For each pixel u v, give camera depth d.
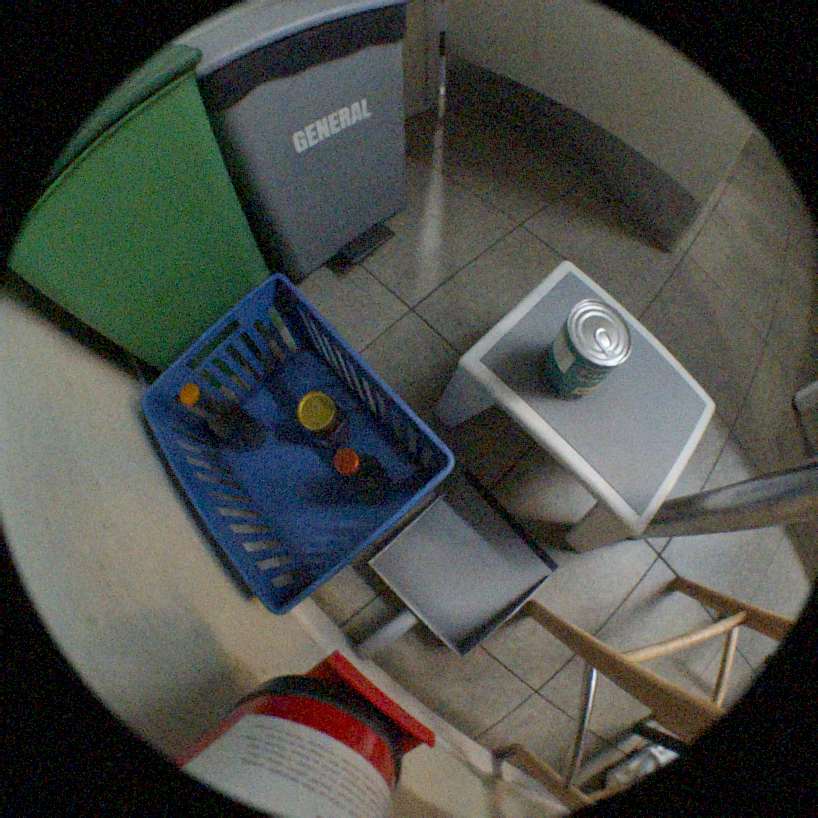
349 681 0.189
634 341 0.490
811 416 0.667
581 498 0.644
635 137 0.638
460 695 0.542
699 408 0.459
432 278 0.780
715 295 0.774
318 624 0.532
